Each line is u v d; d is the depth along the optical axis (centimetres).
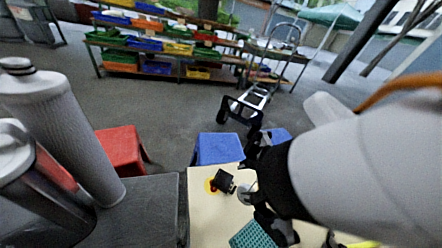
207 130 152.7
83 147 18.1
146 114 152.6
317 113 13.1
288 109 236.3
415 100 5.8
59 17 374.6
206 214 30.8
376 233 6.4
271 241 27.7
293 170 9.9
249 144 21.6
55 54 218.0
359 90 461.5
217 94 225.4
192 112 173.0
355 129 7.3
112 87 179.6
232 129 163.0
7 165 12.4
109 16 175.9
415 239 5.4
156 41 201.3
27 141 14.4
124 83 193.2
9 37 214.9
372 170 6.1
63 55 220.9
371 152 6.1
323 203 7.9
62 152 16.8
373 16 345.1
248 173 41.3
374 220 6.2
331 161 7.6
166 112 162.4
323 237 32.0
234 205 33.5
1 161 12.4
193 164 115.1
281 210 12.1
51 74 14.5
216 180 35.8
